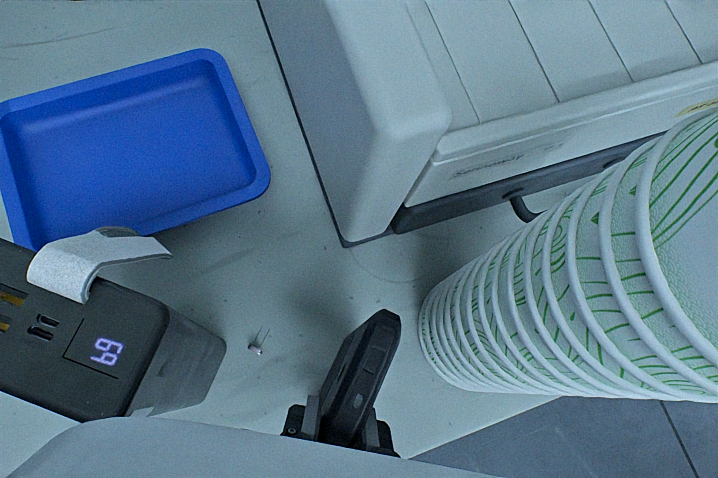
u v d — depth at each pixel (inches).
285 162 14.30
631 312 5.13
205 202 12.79
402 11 8.01
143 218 13.18
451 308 10.82
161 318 6.63
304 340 12.90
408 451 12.40
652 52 10.53
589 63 10.26
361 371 7.82
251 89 14.86
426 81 7.64
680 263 4.49
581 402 42.38
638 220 4.87
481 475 2.24
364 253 13.77
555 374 7.43
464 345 10.02
